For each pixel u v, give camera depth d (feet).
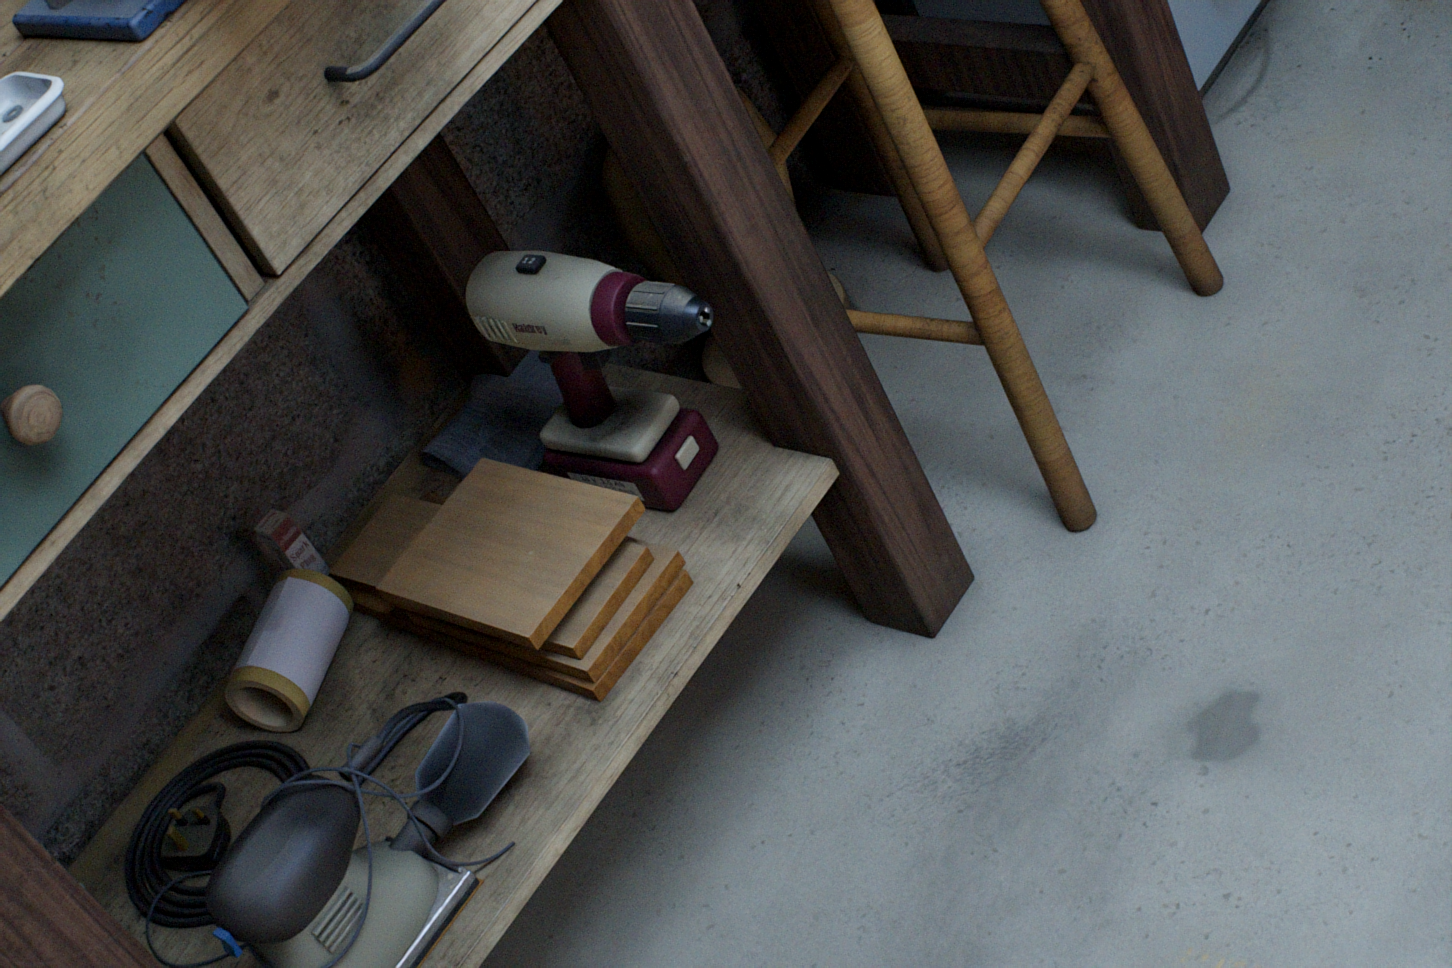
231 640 6.215
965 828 5.613
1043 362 6.712
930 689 5.985
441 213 6.056
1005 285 7.030
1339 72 7.133
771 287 5.318
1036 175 7.363
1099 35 6.400
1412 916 4.924
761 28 7.460
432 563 5.589
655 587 5.459
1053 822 5.518
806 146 7.745
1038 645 5.944
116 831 5.732
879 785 5.821
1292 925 5.038
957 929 5.405
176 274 4.030
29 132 3.579
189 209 4.064
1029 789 5.620
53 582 5.727
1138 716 5.645
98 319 3.917
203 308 4.090
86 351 3.909
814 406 5.526
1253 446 6.138
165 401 4.085
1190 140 6.683
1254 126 7.106
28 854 3.989
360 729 5.642
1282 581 5.764
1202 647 5.719
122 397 3.987
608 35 4.811
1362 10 7.317
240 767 5.719
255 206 4.139
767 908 5.678
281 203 4.184
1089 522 6.148
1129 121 6.177
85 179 3.659
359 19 4.242
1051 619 5.990
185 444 5.983
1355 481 5.901
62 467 3.913
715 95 5.050
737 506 5.678
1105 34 6.383
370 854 4.859
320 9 4.166
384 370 6.481
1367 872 5.054
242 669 5.636
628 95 4.945
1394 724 5.312
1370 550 5.717
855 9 5.234
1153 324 6.641
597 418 5.745
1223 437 6.207
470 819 5.270
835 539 5.983
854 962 5.454
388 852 5.067
